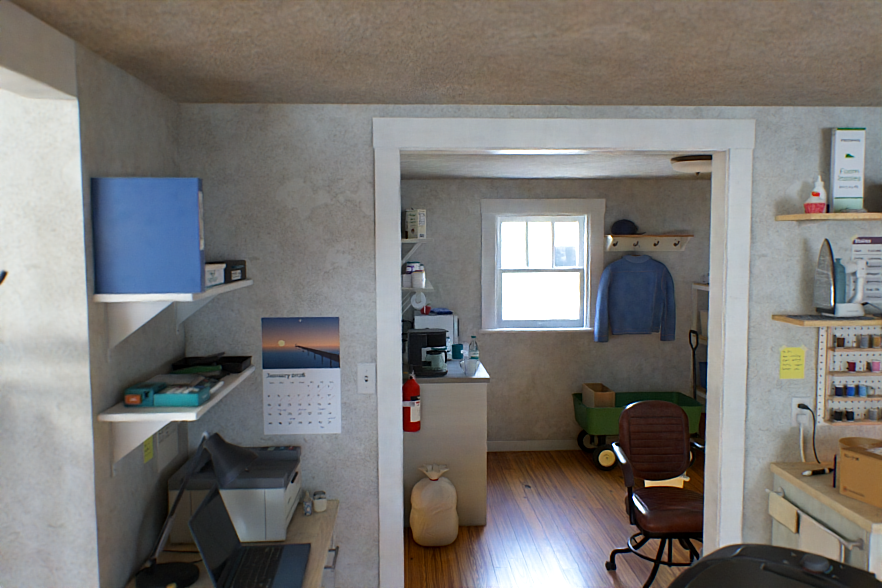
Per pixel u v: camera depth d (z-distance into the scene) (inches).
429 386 167.48
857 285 101.70
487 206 224.24
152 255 72.56
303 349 103.33
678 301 230.65
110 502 76.23
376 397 104.58
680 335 231.54
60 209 70.11
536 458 223.37
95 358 72.85
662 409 146.40
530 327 230.70
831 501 92.23
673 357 231.98
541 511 179.46
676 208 228.31
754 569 72.60
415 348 168.06
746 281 105.48
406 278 181.61
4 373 71.02
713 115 104.03
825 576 69.80
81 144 70.11
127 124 81.86
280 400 103.67
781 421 108.10
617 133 102.75
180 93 93.48
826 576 69.79
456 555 154.49
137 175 84.80
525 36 68.29
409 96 96.11
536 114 102.68
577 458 223.17
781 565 72.51
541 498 188.55
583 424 216.20
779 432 108.22
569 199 225.43
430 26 64.98
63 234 70.30
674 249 228.57
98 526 73.21
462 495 169.89
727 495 107.84
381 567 105.87
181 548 88.61
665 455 145.30
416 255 225.11
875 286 107.22
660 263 226.15
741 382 106.61
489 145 101.92
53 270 70.51
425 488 158.88
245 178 101.22
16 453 71.68
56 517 72.38
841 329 106.60
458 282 226.45
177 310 98.39
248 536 89.93
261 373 103.43
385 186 101.67
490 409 230.11
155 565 80.08
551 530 167.62
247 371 97.88
